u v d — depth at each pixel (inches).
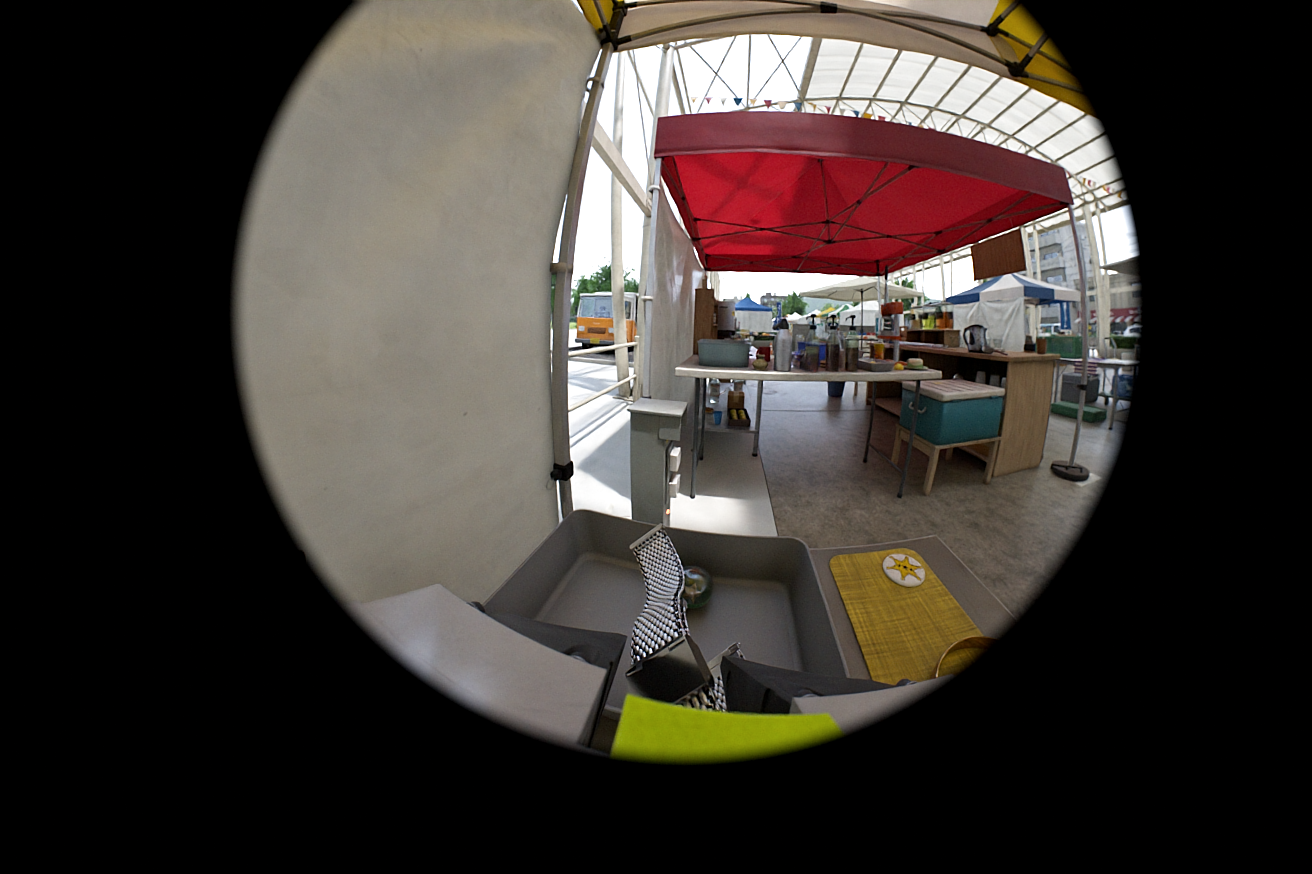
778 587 8.48
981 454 46.19
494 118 14.39
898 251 126.64
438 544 9.76
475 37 9.92
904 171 46.66
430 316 12.00
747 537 9.73
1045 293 150.72
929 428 45.53
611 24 24.57
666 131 51.25
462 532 11.52
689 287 101.30
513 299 18.19
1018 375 40.48
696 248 125.05
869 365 47.64
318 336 6.18
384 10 5.16
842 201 118.06
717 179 85.47
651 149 137.54
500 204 16.54
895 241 119.84
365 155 7.23
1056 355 36.89
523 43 13.72
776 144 47.05
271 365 4.21
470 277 14.80
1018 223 51.20
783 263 161.37
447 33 8.35
